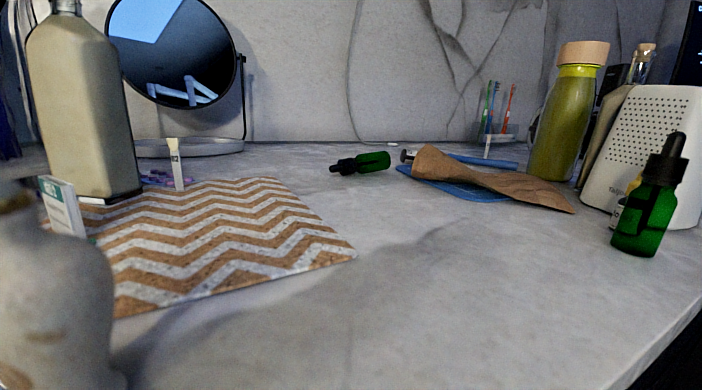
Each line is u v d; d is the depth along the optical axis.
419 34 0.689
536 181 0.359
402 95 0.723
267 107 0.582
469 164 0.534
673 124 0.254
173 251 0.172
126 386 0.091
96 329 0.073
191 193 0.271
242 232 0.202
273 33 0.544
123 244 0.175
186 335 0.117
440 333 0.129
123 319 0.123
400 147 0.686
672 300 0.164
